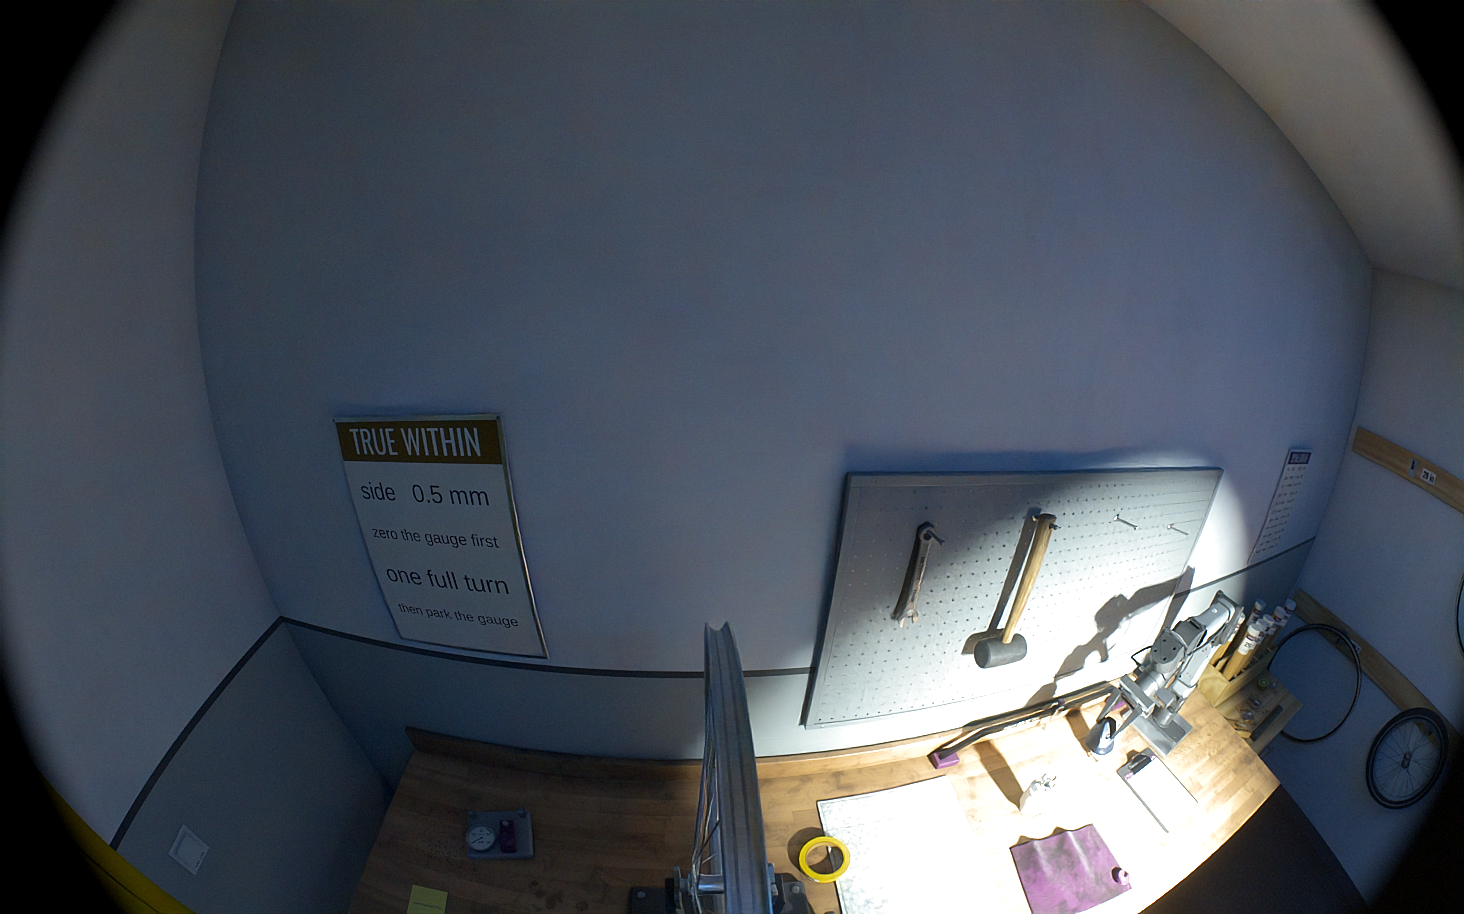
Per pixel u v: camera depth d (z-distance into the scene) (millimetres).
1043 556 656
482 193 457
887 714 818
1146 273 558
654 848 679
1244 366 644
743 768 240
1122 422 653
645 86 433
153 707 239
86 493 184
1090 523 702
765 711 797
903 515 648
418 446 552
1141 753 749
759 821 203
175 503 390
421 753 770
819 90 451
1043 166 494
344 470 550
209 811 263
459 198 455
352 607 649
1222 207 512
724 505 633
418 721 769
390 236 456
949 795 779
